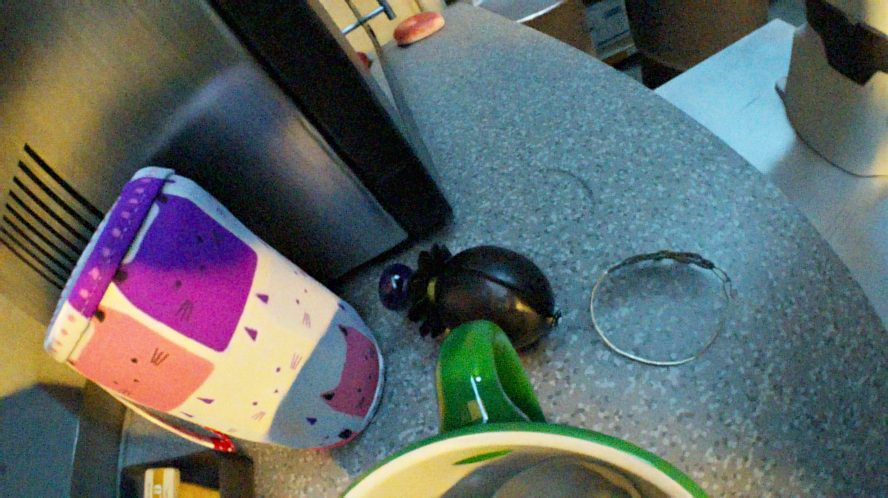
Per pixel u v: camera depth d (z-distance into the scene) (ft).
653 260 0.450
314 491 0.488
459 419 0.210
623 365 0.398
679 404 0.325
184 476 0.625
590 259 0.517
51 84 0.302
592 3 4.745
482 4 3.480
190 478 0.613
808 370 0.229
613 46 4.905
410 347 0.589
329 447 0.507
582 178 0.618
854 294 0.214
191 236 0.308
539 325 0.406
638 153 0.580
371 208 0.614
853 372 0.170
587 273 0.506
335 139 0.510
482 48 1.182
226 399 0.333
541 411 0.353
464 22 1.471
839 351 0.203
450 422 0.212
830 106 0.440
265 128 0.470
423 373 0.546
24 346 0.670
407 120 0.739
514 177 0.709
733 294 0.336
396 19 1.945
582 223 0.563
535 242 0.591
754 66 0.824
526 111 0.824
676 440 0.301
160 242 0.276
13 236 0.432
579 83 0.789
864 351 0.167
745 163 0.437
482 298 0.412
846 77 0.337
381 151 0.539
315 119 0.507
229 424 0.358
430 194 0.619
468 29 1.383
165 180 0.328
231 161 0.492
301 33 0.390
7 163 0.335
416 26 1.541
